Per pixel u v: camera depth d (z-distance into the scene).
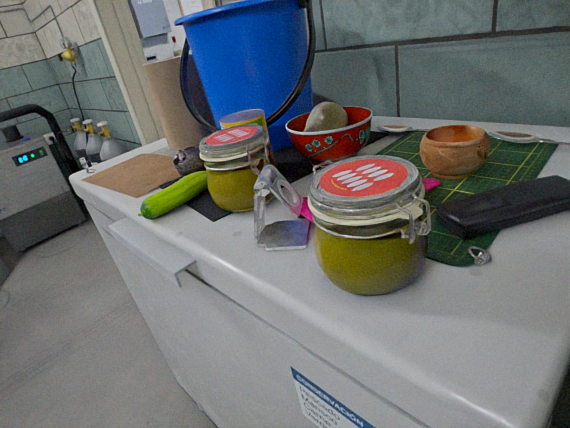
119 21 1.793
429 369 0.249
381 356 0.270
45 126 2.878
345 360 0.307
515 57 0.633
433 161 0.467
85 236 2.587
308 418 0.458
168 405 1.242
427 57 0.745
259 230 0.440
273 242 0.422
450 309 0.291
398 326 0.286
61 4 2.040
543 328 0.258
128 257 0.812
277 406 0.531
